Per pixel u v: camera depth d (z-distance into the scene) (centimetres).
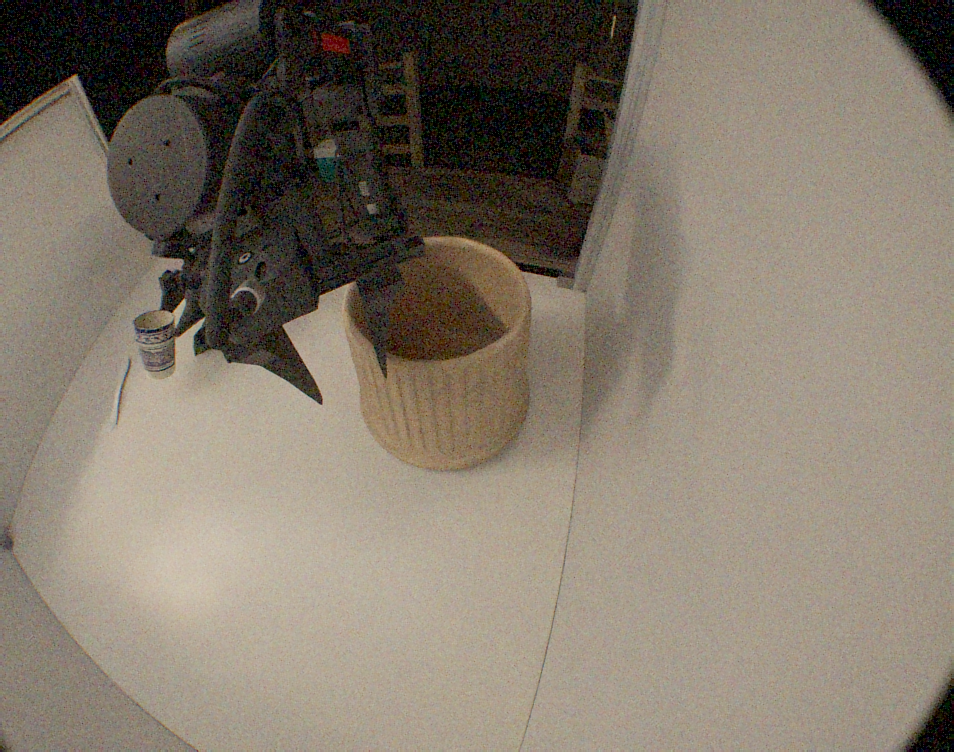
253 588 39.9
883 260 5.5
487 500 46.4
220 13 8.4
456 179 256.2
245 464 49.1
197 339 20.0
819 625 6.1
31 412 47.2
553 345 58.9
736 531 12.7
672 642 14.4
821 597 6.5
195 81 8.3
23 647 17.8
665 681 13.3
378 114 32.4
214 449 50.3
